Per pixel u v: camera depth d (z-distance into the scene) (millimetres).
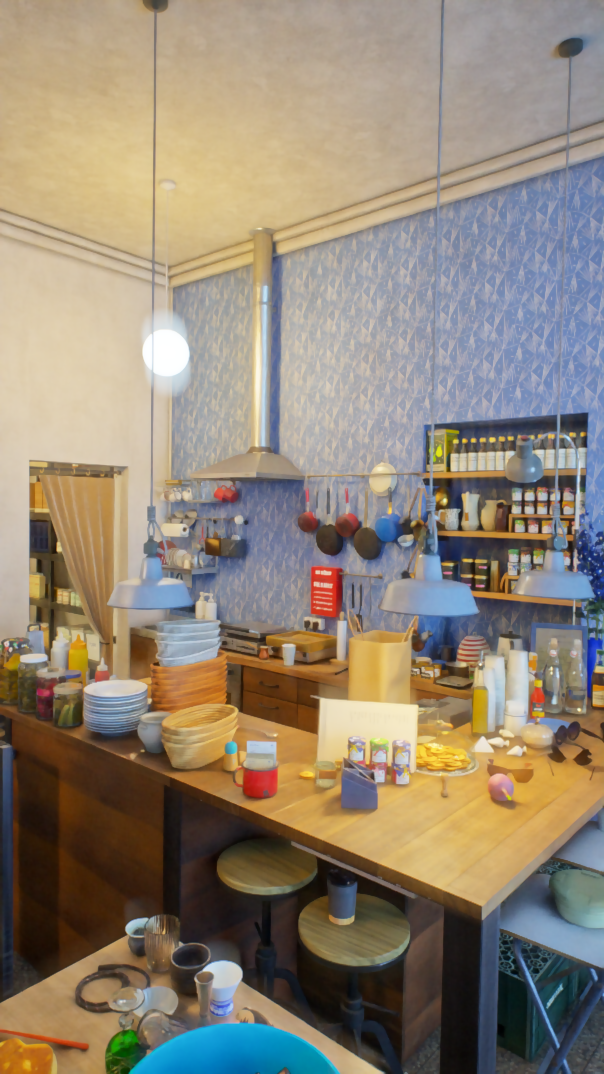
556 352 3433
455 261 3779
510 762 2303
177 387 5328
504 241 3596
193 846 2154
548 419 3629
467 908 1483
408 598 2072
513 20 2543
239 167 3672
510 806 1958
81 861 2483
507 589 3630
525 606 3895
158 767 2207
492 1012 1521
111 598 2482
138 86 2979
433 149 3457
